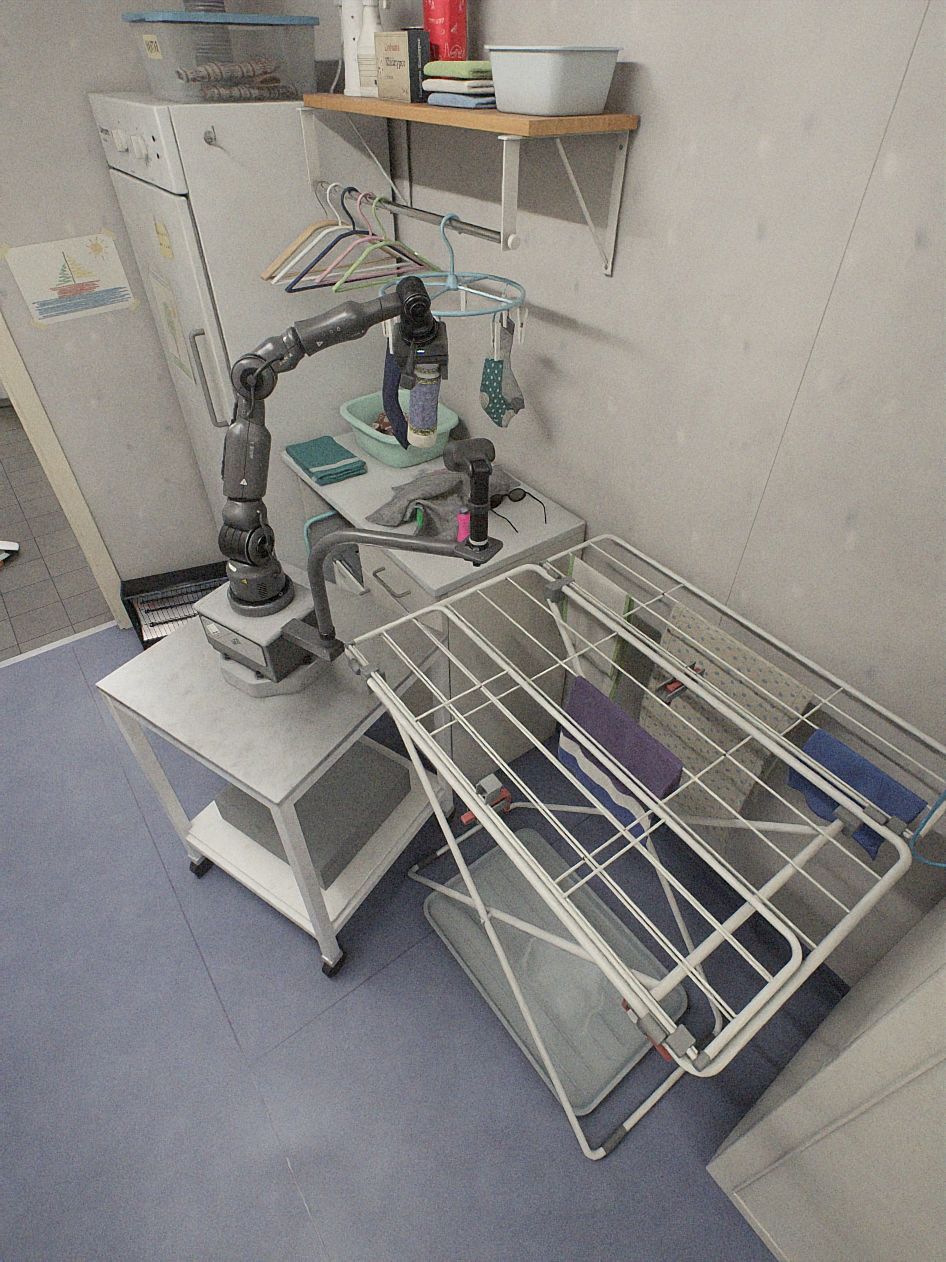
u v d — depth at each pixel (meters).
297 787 1.213
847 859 1.484
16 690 2.442
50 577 2.960
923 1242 0.873
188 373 2.059
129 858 1.942
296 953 1.744
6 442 3.955
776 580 1.341
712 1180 1.402
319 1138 1.449
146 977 1.695
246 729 1.302
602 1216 1.356
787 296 1.100
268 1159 1.420
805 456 1.186
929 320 0.953
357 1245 1.320
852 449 1.114
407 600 1.715
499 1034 1.605
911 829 1.318
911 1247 0.898
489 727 2.006
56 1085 1.517
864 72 0.900
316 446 1.997
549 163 1.383
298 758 1.250
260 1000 1.657
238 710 1.339
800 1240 1.146
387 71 1.362
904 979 0.863
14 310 1.945
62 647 2.618
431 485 1.732
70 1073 1.535
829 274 1.035
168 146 1.473
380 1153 1.430
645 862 1.949
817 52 0.934
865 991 1.221
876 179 0.937
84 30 1.725
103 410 2.231
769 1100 1.222
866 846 1.189
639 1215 1.358
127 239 2.019
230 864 1.713
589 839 2.004
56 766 2.187
